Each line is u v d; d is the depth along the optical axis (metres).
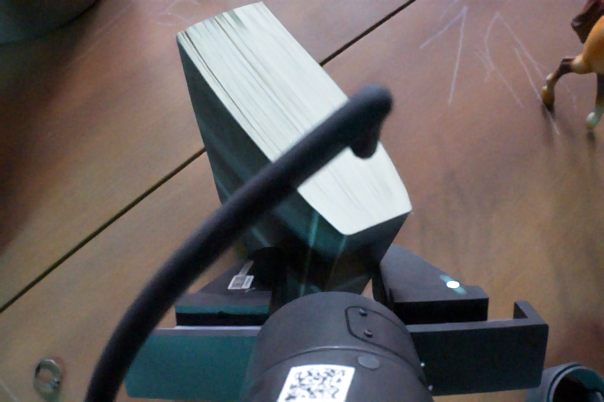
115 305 0.337
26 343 0.324
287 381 0.120
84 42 0.425
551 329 0.338
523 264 0.357
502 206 0.374
